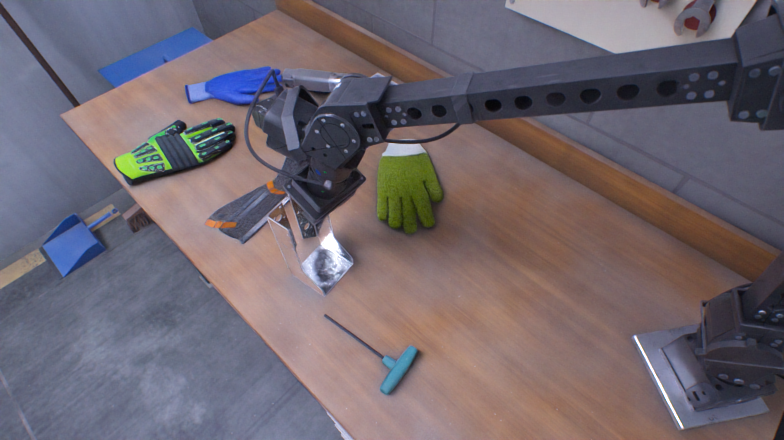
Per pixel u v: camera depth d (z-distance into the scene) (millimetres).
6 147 1592
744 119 302
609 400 648
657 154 768
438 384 662
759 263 730
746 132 647
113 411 1459
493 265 785
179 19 1794
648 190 794
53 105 1628
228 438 1409
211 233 829
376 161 939
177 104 1054
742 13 553
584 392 655
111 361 1558
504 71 386
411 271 779
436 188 870
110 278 1757
